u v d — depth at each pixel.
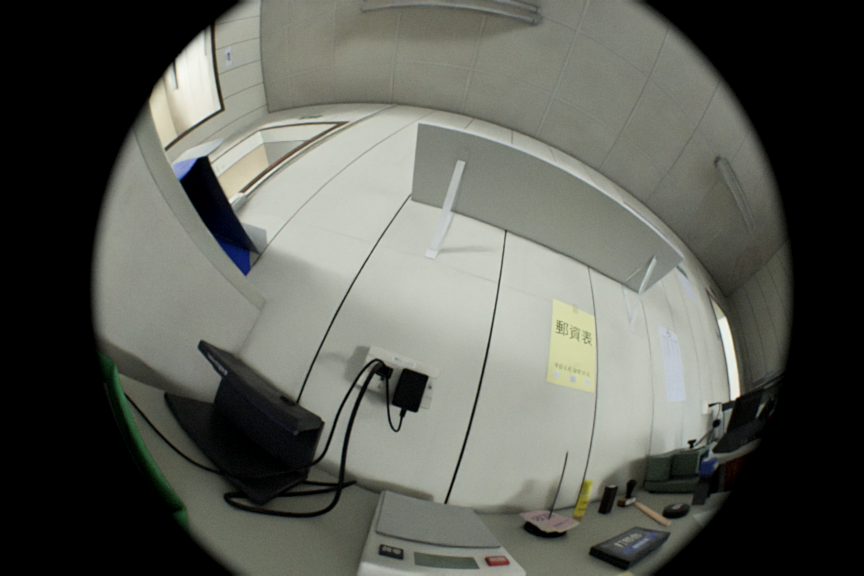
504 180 0.459
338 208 0.534
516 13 0.444
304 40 0.641
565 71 0.726
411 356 0.372
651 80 0.416
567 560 0.068
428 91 1.139
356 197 0.567
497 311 0.447
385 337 0.382
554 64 0.714
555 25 0.445
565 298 0.498
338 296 0.406
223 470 0.073
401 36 0.740
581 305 0.496
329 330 0.370
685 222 1.078
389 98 1.222
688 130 0.492
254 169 1.119
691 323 0.597
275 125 0.983
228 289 0.234
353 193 0.576
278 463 0.155
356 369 0.342
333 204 0.541
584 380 0.388
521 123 1.191
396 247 0.491
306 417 0.174
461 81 1.026
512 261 0.528
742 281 0.833
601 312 0.498
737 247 0.706
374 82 1.100
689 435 0.291
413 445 0.292
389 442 0.288
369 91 1.174
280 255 0.429
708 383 0.420
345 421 0.292
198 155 0.135
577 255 0.566
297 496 0.126
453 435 0.310
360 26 0.632
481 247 0.533
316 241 0.466
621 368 0.416
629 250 0.469
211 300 0.199
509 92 1.013
